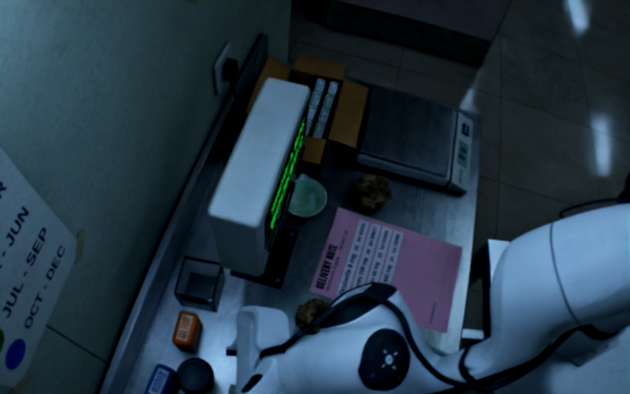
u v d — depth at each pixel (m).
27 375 0.507
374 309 0.545
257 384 0.536
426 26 2.437
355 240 1.018
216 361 0.871
